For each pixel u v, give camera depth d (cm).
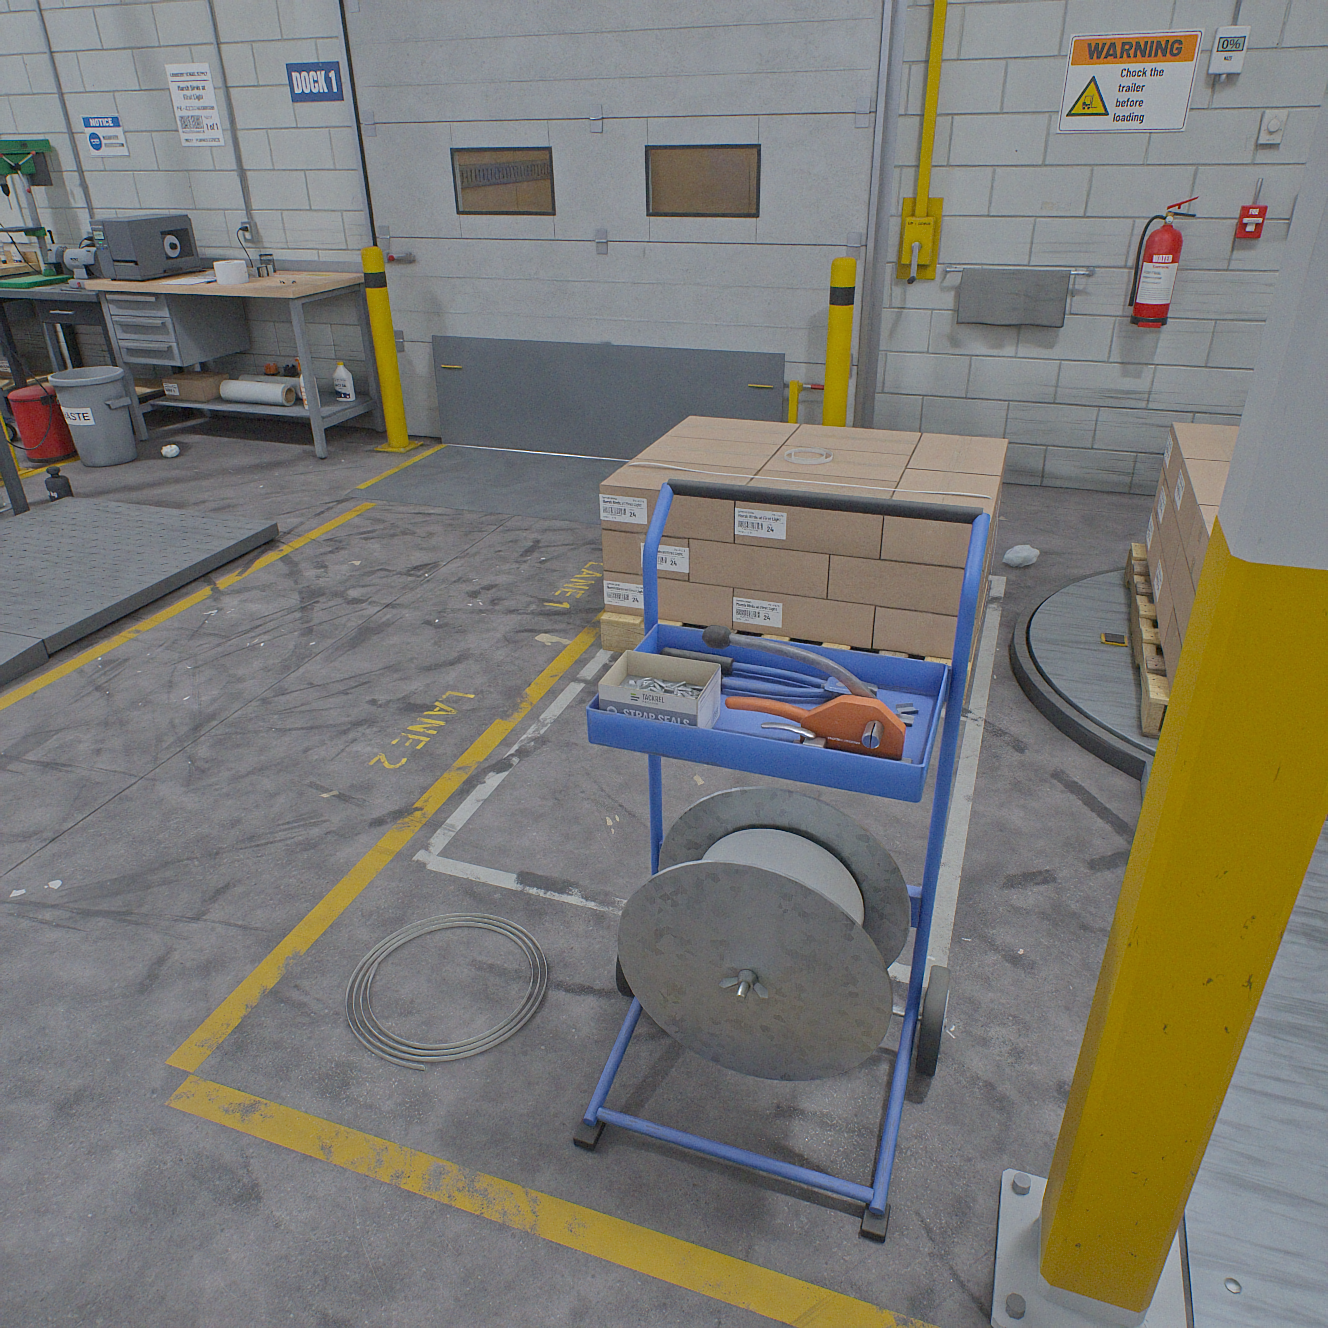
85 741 301.8
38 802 274.4
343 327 591.4
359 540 447.6
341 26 502.5
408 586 401.2
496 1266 160.1
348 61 514.5
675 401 522.0
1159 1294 152.7
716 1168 174.6
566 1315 153.3
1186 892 113.5
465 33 486.8
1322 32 387.2
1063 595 364.7
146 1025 204.8
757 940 161.1
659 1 452.4
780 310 495.2
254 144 558.4
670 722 140.7
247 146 560.4
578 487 505.2
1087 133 427.0
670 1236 163.9
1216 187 420.3
